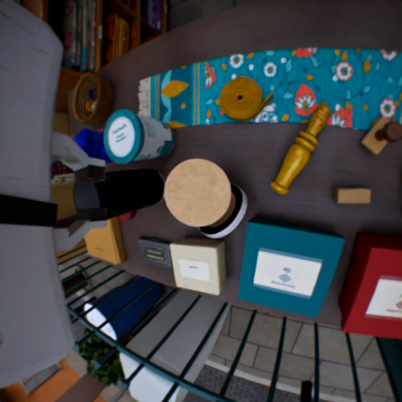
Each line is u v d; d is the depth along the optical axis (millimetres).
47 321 79
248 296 395
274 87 271
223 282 451
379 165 236
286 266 332
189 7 790
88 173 109
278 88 269
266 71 264
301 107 265
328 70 217
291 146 280
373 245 220
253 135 326
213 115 343
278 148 314
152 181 418
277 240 325
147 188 402
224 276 454
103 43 651
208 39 280
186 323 1111
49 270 82
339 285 340
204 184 306
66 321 90
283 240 320
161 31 864
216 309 1260
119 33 636
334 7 164
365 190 237
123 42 673
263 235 335
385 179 238
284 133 299
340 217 301
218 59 289
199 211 323
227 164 371
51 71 65
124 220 541
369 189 234
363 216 278
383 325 233
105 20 593
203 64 305
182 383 354
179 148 407
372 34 158
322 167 289
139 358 411
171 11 843
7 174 59
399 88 172
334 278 341
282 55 239
